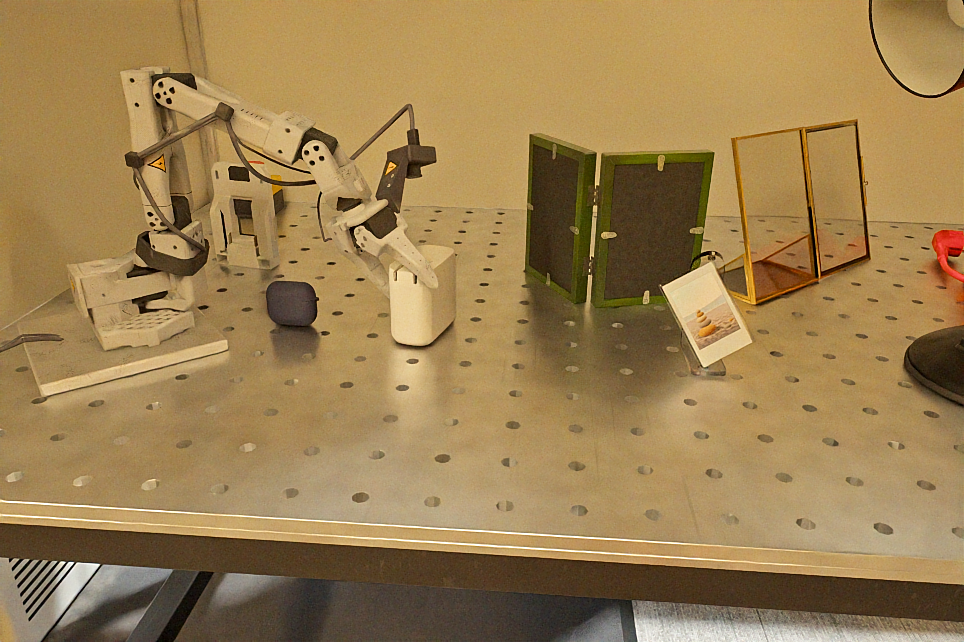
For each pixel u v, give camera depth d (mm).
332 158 668
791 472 556
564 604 1366
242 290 875
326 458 565
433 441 588
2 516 521
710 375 696
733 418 626
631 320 810
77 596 1368
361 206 701
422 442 587
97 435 590
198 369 694
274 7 1114
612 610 1354
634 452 578
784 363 721
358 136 1185
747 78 1104
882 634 1318
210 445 579
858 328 799
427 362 713
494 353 732
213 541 528
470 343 752
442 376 687
